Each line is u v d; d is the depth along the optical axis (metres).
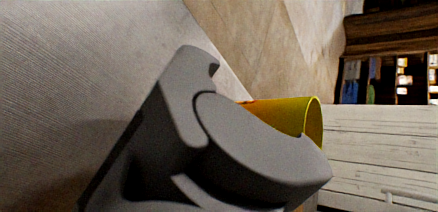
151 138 0.088
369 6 8.703
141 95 0.254
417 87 4.654
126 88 0.240
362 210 0.843
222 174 0.088
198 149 0.079
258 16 2.226
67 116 0.199
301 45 3.218
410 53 5.002
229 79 0.387
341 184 1.496
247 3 2.061
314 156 0.134
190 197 0.080
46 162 0.188
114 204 0.076
